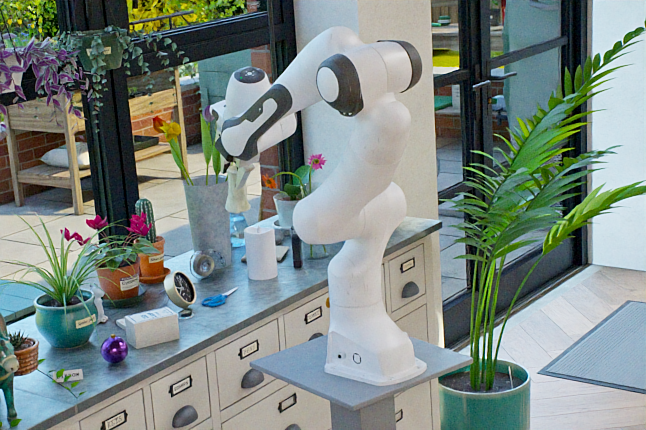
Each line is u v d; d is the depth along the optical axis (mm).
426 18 3959
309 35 3783
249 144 2655
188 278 3031
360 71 2339
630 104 5546
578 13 5517
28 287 4316
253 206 7355
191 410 2800
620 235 5734
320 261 3285
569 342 4937
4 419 2451
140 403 2688
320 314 3186
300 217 2523
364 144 2399
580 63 5569
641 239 5678
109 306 3053
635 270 5720
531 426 4238
